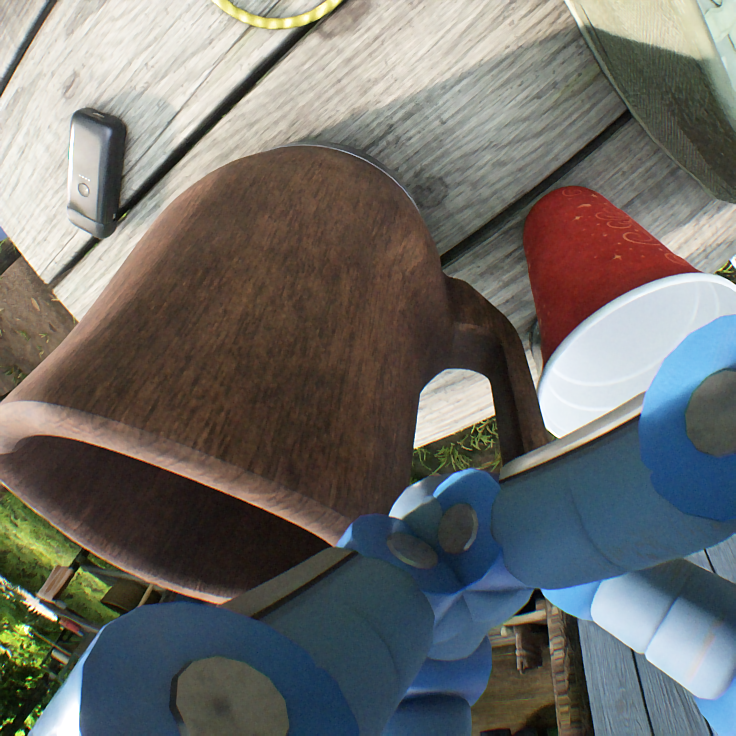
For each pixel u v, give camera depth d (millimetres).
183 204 146
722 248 179
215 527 99
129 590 1599
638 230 136
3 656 3048
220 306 92
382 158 220
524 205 208
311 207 135
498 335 132
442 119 209
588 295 114
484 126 205
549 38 190
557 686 354
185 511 102
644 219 190
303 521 54
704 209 180
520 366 116
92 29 249
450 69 204
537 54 193
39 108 271
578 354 145
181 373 72
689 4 104
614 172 191
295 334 89
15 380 1611
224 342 82
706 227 181
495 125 203
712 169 143
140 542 84
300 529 96
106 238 277
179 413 62
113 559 76
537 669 599
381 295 117
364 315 105
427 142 213
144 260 116
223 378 73
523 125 200
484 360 135
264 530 98
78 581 2825
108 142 239
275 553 88
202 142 244
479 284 218
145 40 240
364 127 219
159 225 139
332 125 223
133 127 253
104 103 255
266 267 107
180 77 239
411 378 104
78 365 72
